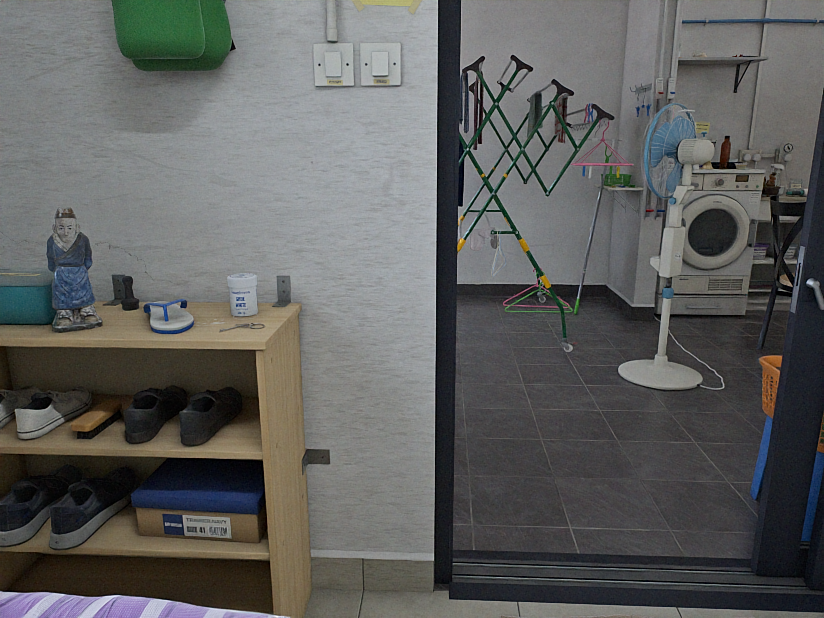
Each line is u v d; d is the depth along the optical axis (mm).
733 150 4561
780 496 1609
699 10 4344
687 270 4207
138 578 1560
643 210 4023
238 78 1344
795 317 1494
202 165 1395
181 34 1184
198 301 1475
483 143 4647
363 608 1574
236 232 1429
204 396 1328
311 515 1603
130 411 1254
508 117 4591
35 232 1455
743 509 1998
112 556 1645
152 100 1366
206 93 1355
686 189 2876
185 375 1503
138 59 1270
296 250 1431
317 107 1350
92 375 1517
